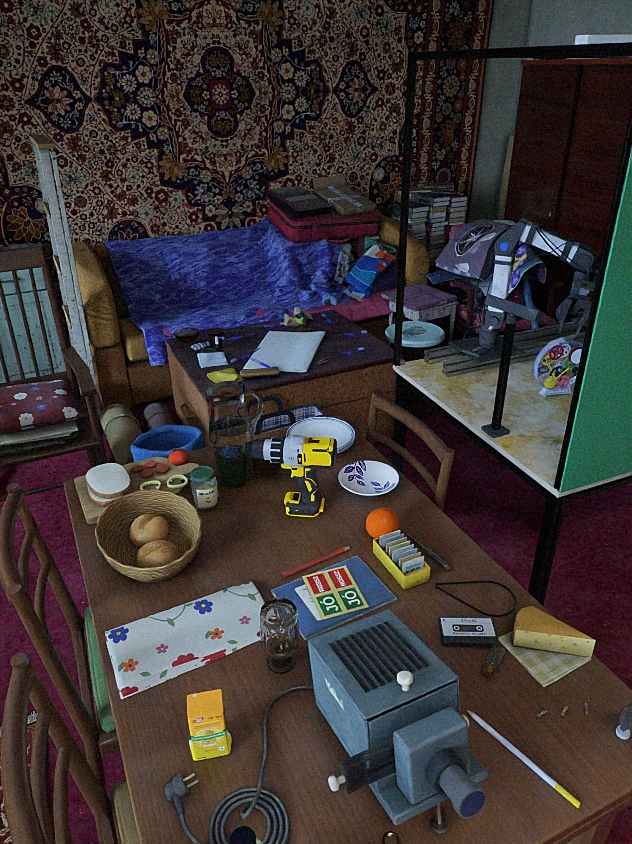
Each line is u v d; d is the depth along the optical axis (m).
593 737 0.992
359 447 1.752
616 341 1.442
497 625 1.192
